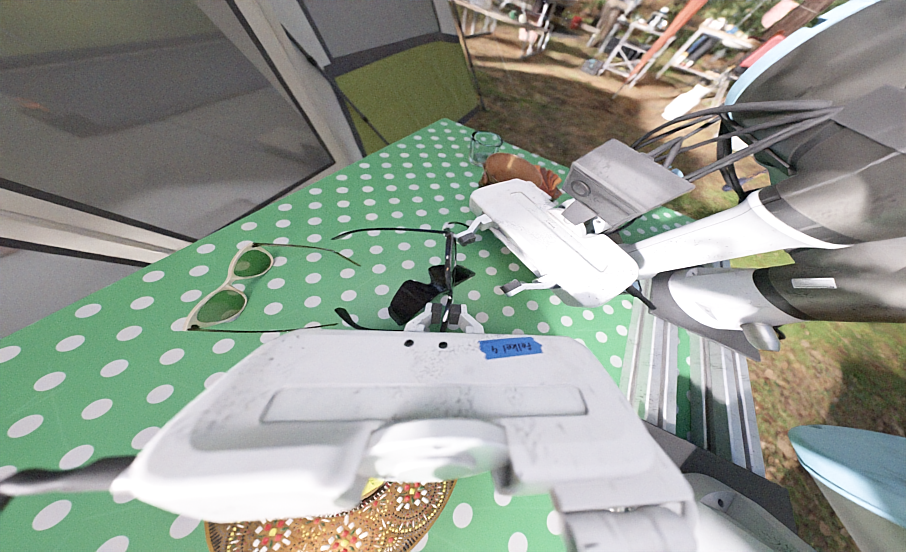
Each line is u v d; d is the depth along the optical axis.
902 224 0.087
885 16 0.093
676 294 0.300
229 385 0.076
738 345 0.280
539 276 0.199
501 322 0.283
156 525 0.155
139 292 0.229
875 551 0.094
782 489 0.201
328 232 0.308
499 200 0.204
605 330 0.304
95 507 0.154
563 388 0.097
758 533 0.152
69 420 0.174
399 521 0.135
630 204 0.116
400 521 0.135
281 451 0.057
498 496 0.195
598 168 0.123
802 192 0.106
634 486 0.071
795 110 0.108
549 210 0.198
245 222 0.294
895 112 0.083
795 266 0.222
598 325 0.306
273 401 0.077
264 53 0.524
